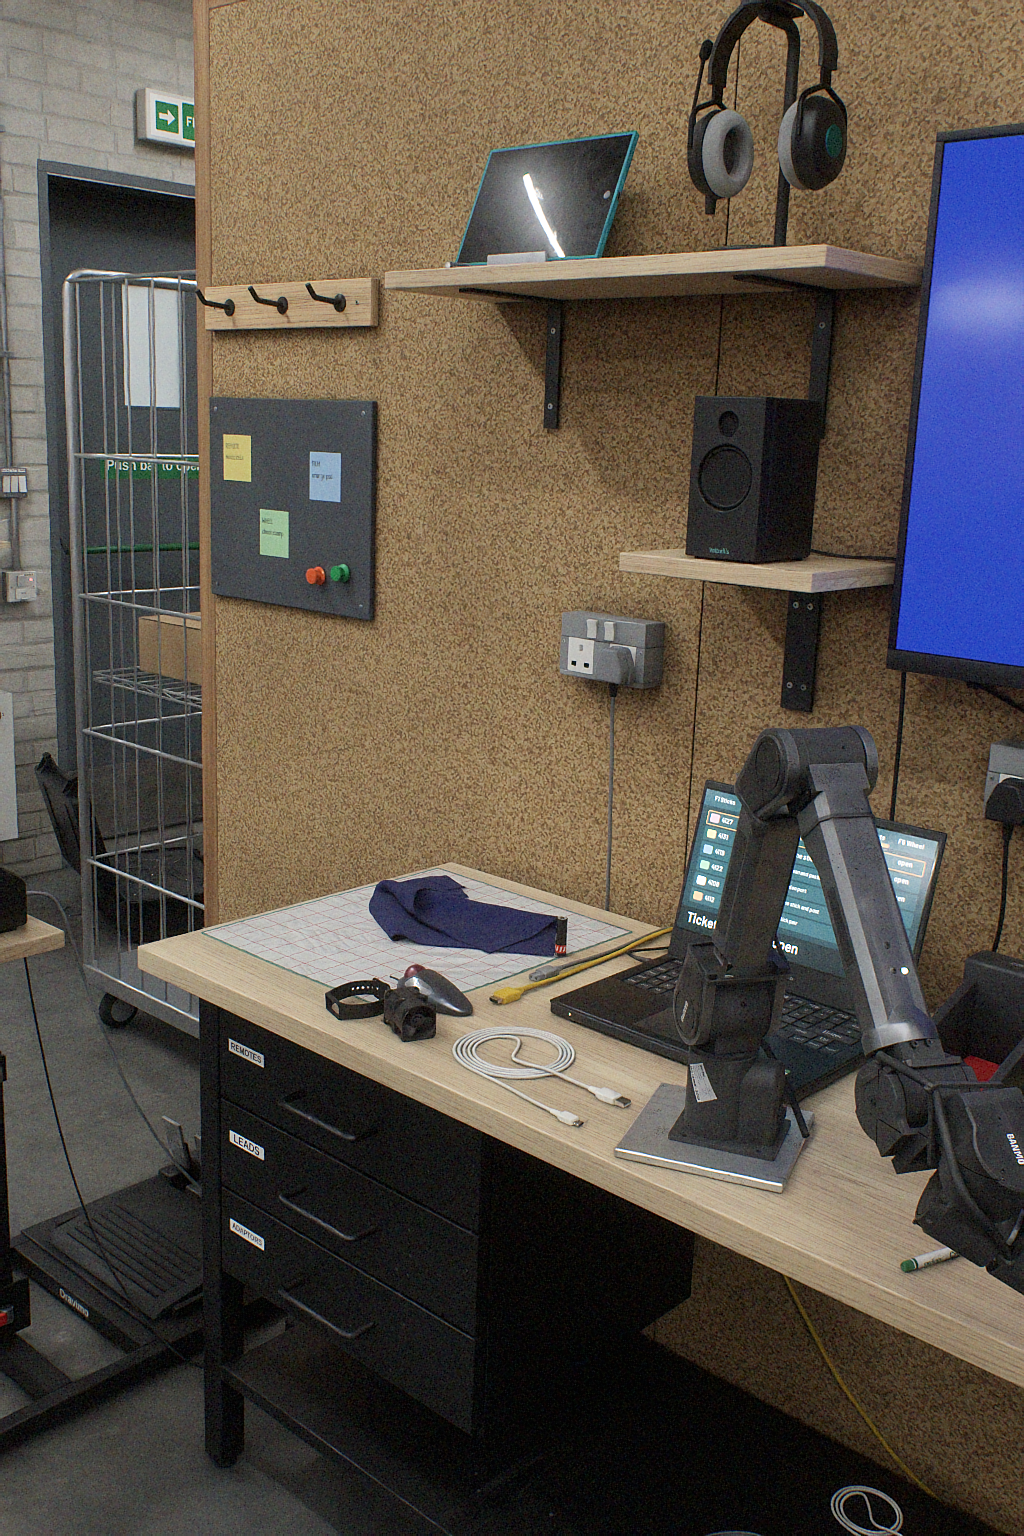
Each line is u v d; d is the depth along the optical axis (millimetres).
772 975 1309
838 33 1656
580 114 1915
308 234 2303
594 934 1923
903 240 1639
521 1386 1672
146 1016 3497
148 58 4319
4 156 4053
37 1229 2484
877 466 1701
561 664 2019
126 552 4661
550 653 2086
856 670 1758
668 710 1958
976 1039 1545
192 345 4820
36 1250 2433
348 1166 1702
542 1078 1493
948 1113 981
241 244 2417
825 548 1762
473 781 2229
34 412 4257
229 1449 1995
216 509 2547
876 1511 1732
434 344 2153
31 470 4282
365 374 2261
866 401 1698
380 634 2324
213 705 2657
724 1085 1333
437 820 2297
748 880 1258
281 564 2448
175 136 4375
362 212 2215
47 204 4172
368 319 2214
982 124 1561
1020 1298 1139
